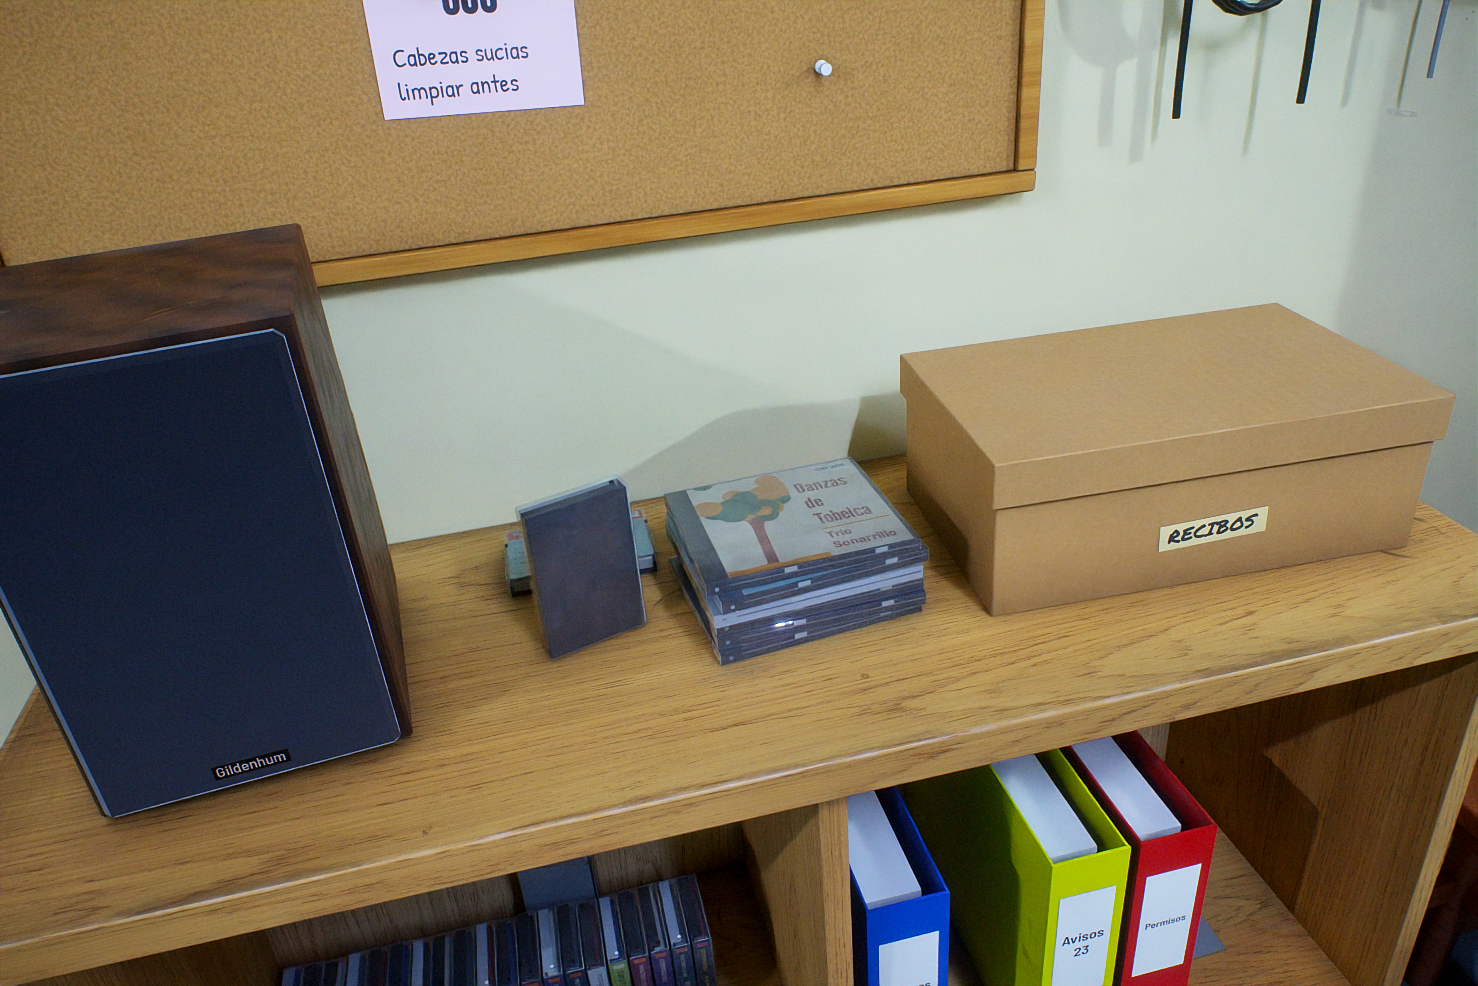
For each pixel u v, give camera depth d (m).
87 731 0.558
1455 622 0.668
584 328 0.810
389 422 0.809
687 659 0.691
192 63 0.662
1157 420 0.684
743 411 0.872
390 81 0.691
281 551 0.550
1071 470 0.659
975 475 0.685
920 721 0.624
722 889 1.062
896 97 0.770
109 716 0.558
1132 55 0.810
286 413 0.521
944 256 0.850
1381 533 0.733
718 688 0.664
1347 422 0.679
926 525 0.814
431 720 0.657
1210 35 0.817
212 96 0.672
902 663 0.672
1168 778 0.820
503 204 0.742
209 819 0.596
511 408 0.825
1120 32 0.800
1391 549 0.741
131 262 0.614
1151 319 0.920
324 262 0.733
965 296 0.870
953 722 0.621
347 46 0.677
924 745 0.610
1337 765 0.892
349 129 0.699
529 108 0.717
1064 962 0.800
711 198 0.773
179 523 0.527
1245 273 0.920
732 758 0.609
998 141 0.802
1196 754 1.104
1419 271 0.961
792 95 0.753
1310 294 0.945
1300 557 0.730
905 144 0.787
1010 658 0.668
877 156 0.787
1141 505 0.686
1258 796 1.010
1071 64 0.803
